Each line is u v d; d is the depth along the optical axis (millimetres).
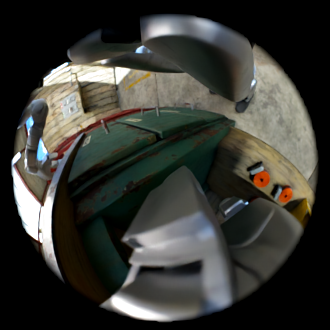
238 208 53
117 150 141
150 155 169
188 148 177
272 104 147
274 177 216
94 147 174
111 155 135
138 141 160
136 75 842
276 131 210
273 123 208
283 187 158
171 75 561
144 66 124
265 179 253
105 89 1321
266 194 277
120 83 1284
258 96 204
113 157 139
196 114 350
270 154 213
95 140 218
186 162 183
